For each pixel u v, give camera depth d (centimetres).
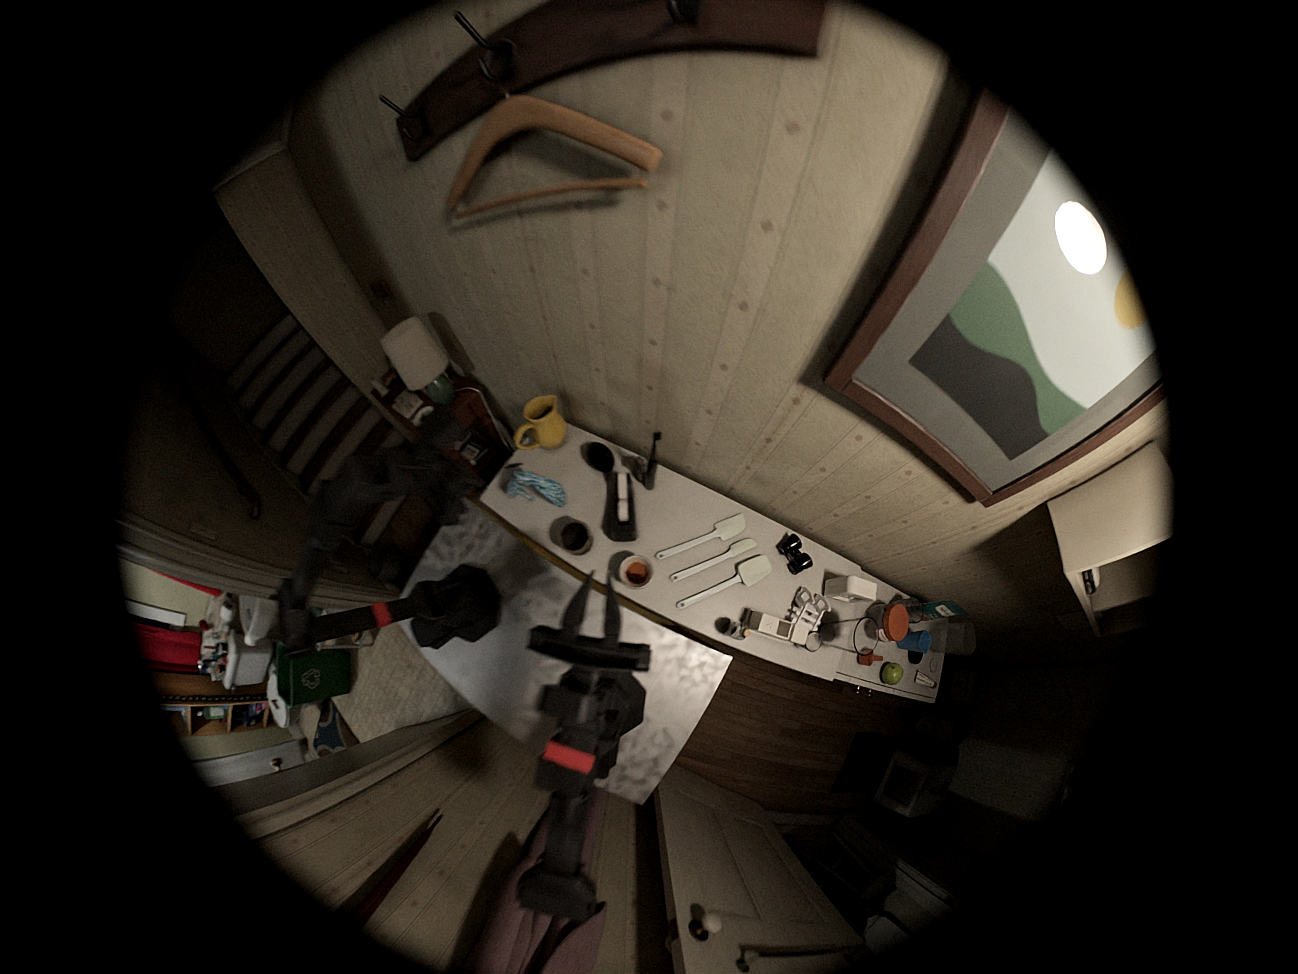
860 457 33.7
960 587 35.6
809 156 8.0
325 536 14.6
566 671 47.3
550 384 63.9
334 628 18.9
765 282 22.0
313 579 13.8
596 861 24.9
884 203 7.9
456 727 55.4
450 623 42.9
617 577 55.3
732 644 48.5
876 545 47.5
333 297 46.4
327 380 96.4
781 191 12.3
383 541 127.6
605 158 14.4
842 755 73.7
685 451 60.6
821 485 44.6
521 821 31.4
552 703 15.0
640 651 24.6
